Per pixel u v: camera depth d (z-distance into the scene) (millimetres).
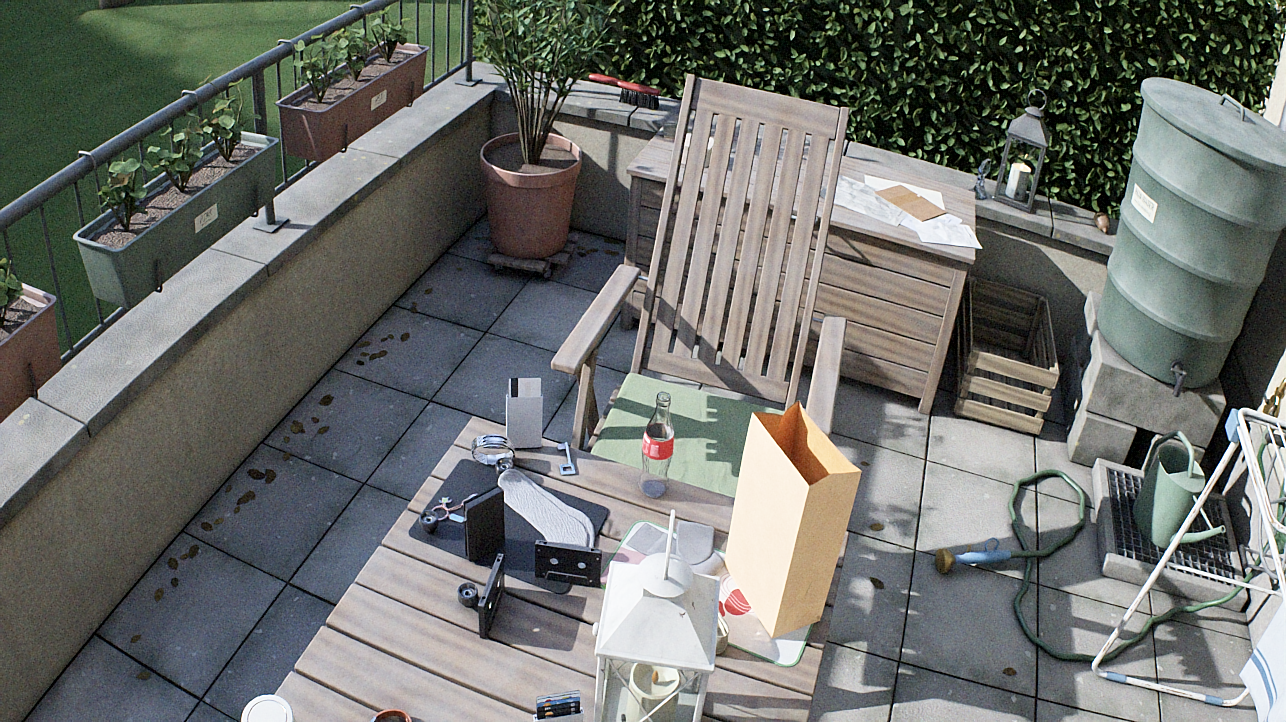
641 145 3583
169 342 2139
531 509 1504
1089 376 2881
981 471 2877
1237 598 2410
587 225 3830
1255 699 1358
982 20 3247
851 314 3002
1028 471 2897
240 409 2519
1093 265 3208
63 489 1847
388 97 2748
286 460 2610
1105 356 2792
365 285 3078
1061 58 3248
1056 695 2188
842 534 1290
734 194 2240
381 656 1252
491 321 3270
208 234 2083
